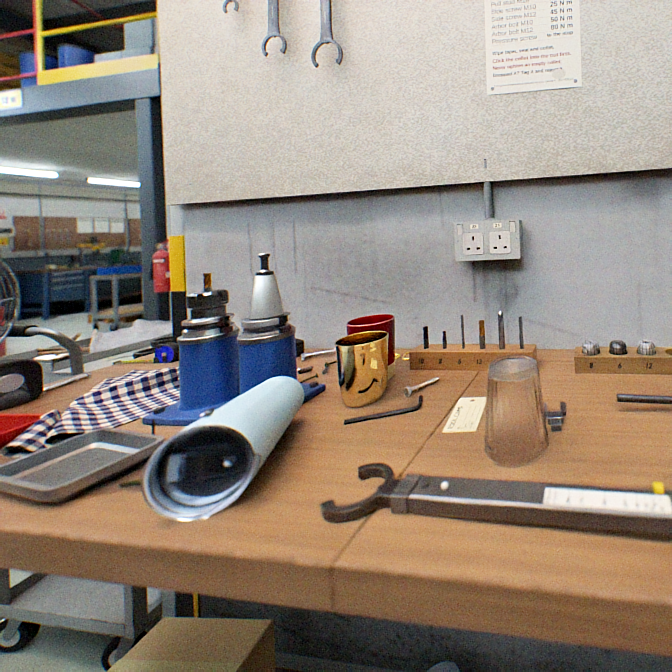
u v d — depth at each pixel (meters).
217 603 0.878
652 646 0.235
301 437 0.452
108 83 3.246
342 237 0.824
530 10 0.728
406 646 0.800
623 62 0.700
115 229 7.387
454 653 0.781
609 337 0.729
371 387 0.527
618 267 0.726
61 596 0.999
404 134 0.773
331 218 0.829
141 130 3.200
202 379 0.526
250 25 0.834
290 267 0.846
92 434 0.451
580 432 0.432
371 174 0.785
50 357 1.048
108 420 0.517
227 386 0.548
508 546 0.280
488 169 0.743
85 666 0.938
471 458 0.393
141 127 3.200
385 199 0.807
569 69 0.715
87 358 0.988
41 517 0.336
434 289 0.789
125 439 0.441
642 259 0.719
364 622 0.816
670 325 0.710
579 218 0.738
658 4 0.689
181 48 0.864
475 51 0.747
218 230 0.877
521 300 0.758
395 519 0.313
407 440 0.433
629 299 0.723
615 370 0.600
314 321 0.836
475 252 0.727
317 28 0.806
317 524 0.311
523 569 0.261
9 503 0.357
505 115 0.737
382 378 0.544
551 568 0.260
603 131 0.706
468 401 0.525
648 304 0.717
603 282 0.731
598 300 0.732
